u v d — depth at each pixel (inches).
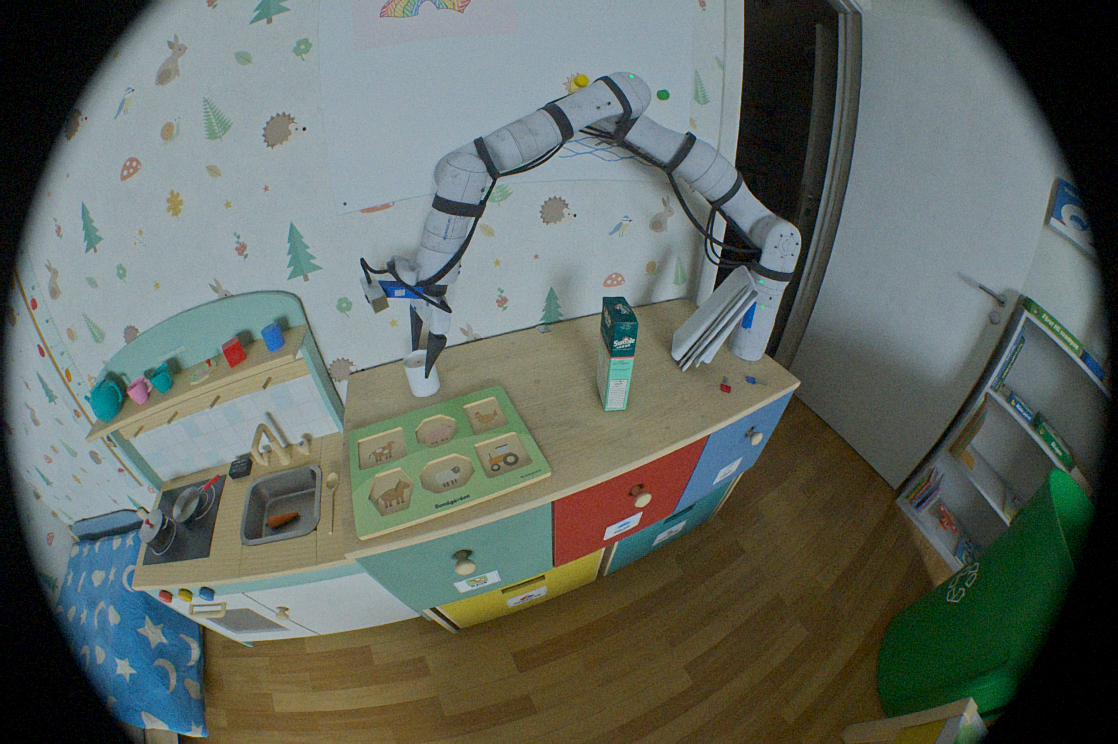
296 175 16.58
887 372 41.62
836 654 24.17
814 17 38.23
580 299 33.56
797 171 110.49
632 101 16.72
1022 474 17.45
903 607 25.26
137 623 10.74
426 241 18.54
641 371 27.29
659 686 26.42
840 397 52.57
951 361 29.00
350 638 28.76
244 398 22.25
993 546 12.41
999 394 20.17
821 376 56.25
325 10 9.68
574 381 26.28
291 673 22.81
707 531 41.99
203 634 21.46
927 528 31.91
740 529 41.63
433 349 21.49
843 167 39.00
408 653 28.77
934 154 21.19
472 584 22.33
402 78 15.61
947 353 29.55
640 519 27.08
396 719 22.03
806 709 19.87
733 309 22.37
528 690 26.71
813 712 19.22
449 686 26.32
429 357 22.28
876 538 35.66
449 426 22.28
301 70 12.08
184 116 8.76
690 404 24.21
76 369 9.79
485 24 14.98
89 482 13.47
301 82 12.66
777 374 27.13
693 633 31.05
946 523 30.84
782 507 43.54
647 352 29.42
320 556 19.04
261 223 17.06
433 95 17.31
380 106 16.26
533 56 17.80
